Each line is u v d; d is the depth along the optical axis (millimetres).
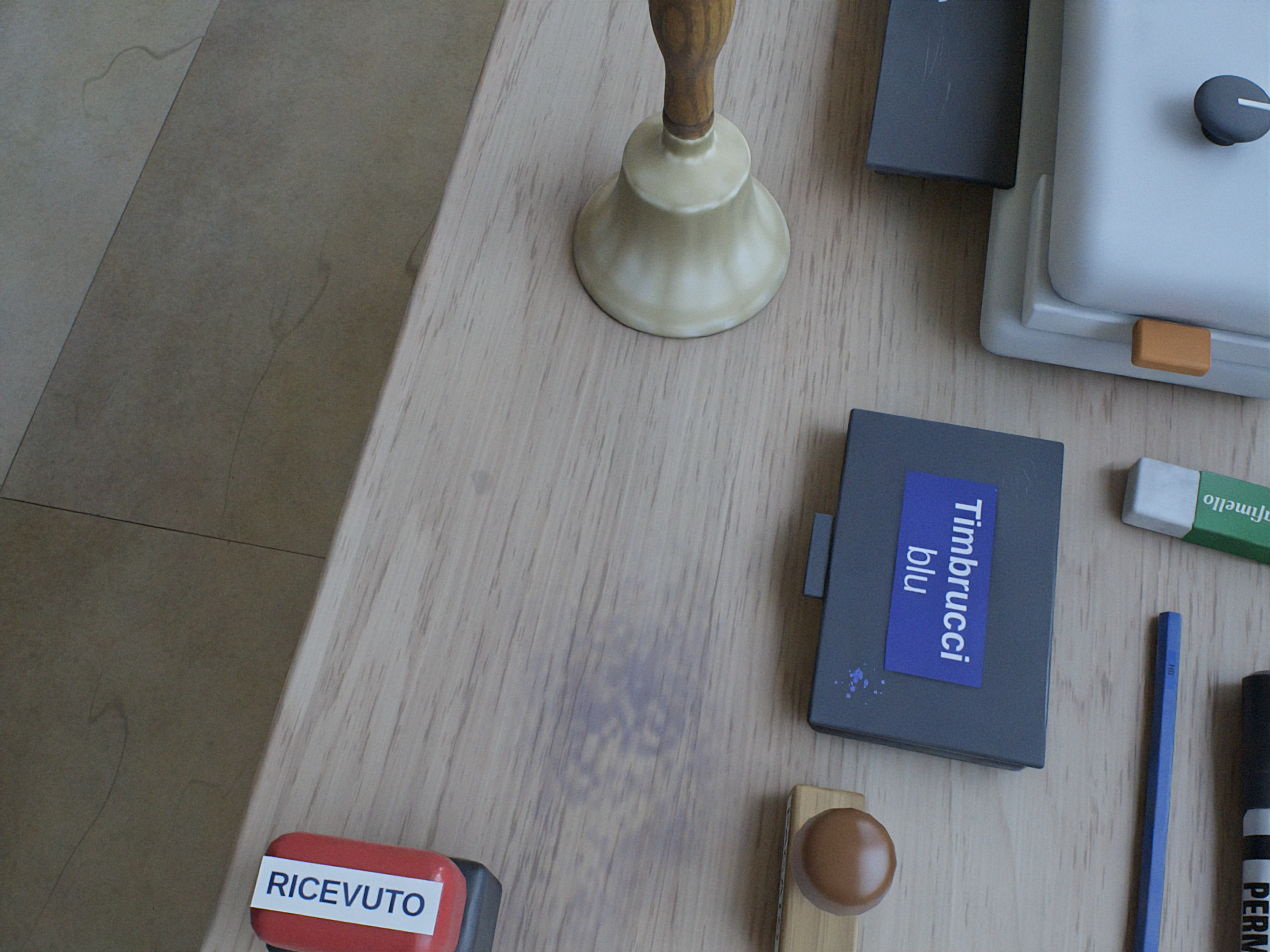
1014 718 372
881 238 465
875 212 470
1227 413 433
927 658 380
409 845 375
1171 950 360
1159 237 378
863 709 374
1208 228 379
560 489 424
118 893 1078
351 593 409
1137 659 397
